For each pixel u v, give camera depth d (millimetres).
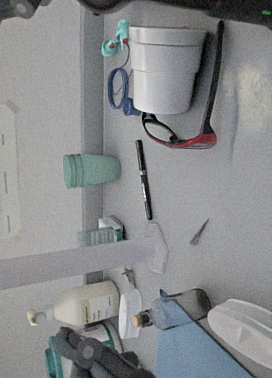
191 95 372
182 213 440
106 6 180
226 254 360
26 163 680
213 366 393
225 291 367
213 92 318
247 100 309
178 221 452
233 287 353
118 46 596
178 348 474
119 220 674
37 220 724
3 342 771
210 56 354
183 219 439
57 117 680
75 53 659
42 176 702
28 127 661
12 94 631
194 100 391
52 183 715
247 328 301
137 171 567
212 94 317
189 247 431
